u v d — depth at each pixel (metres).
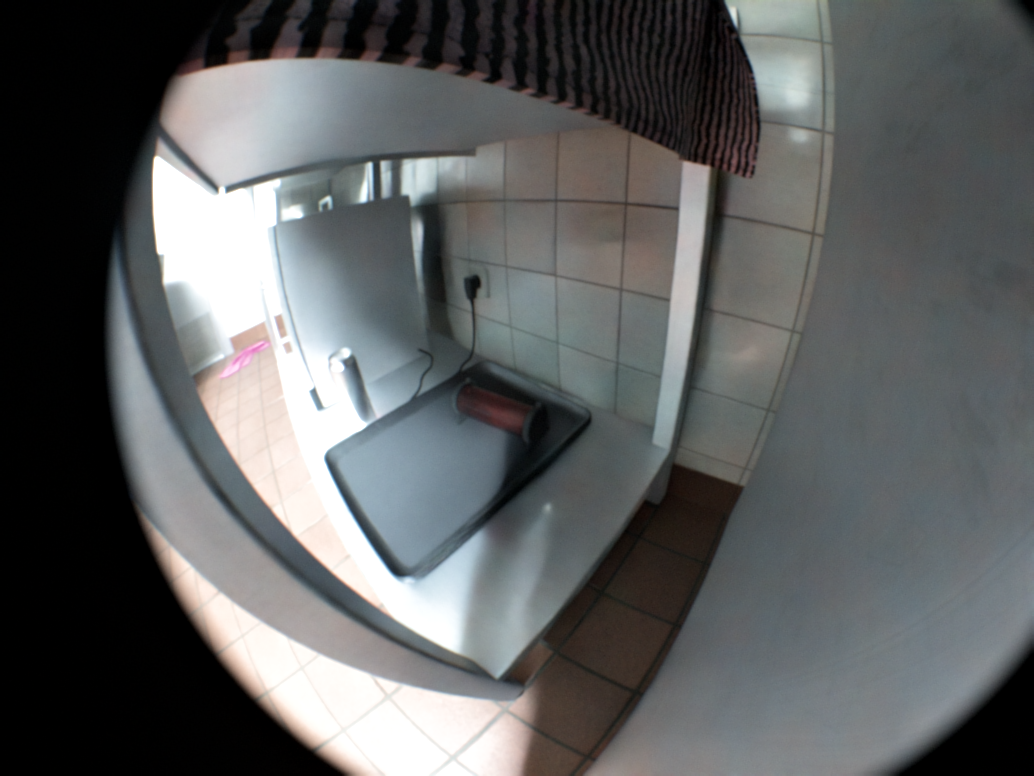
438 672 0.110
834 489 0.104
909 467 0.054
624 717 0.231
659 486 0.612
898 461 0.061
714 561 0.455
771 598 0.108
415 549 0.301
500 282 0.726
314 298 0.467
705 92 0.239
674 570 0.506
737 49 0.189
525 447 0.512
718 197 0.435
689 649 0.210
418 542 0.312
